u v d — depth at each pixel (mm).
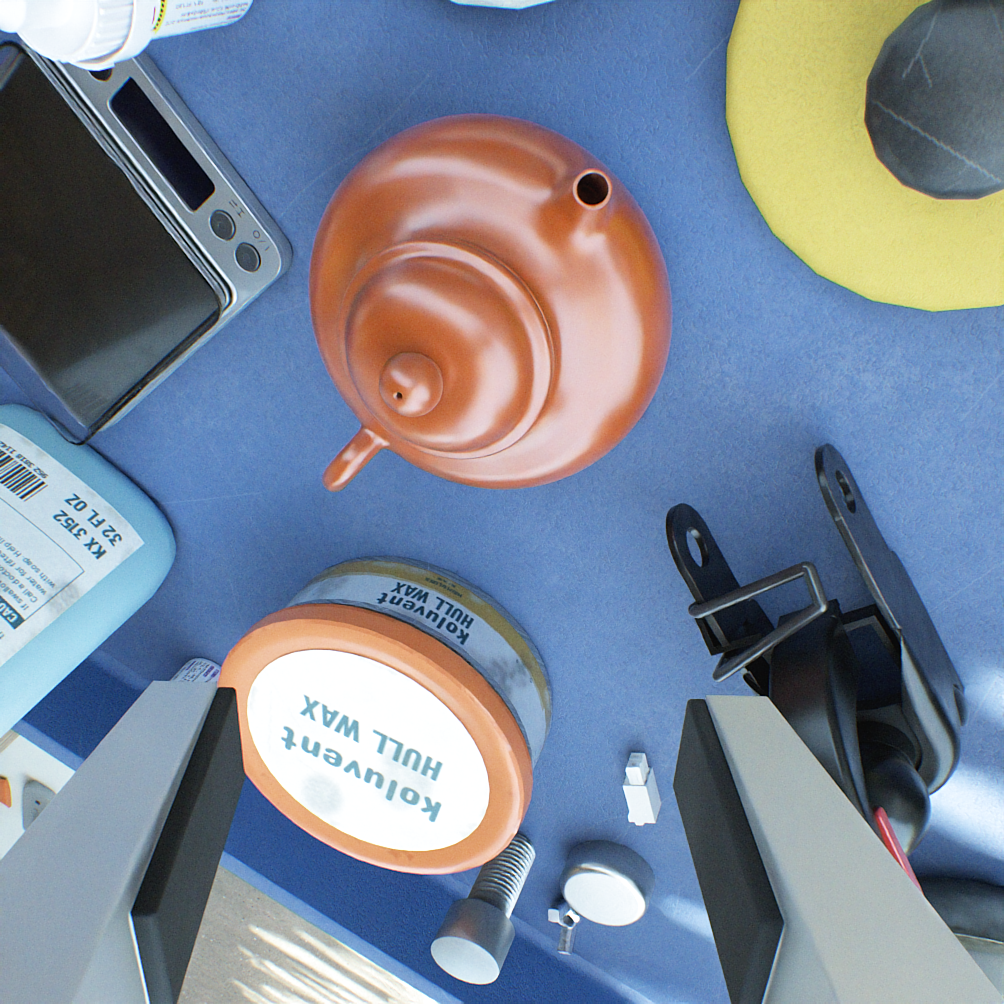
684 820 106
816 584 275
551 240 243
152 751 91
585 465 287
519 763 348
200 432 377
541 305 247
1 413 386
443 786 367
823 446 278
